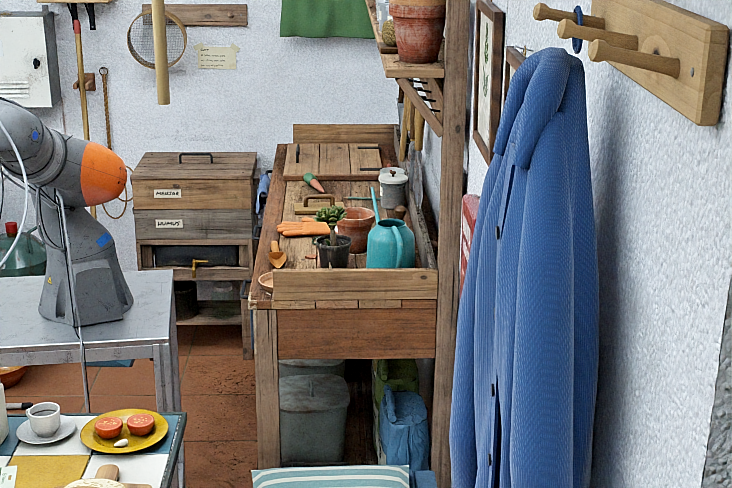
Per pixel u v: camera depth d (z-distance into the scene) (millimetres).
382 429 2707
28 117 2147
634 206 1068
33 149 2167
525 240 1072
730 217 812
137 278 2888
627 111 1093
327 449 2874
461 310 1368
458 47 2248
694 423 894
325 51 4037
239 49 4020
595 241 1099
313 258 2696
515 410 1094
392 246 2472
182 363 4069
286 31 3909
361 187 3307
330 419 2836
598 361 1125
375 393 2935
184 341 4258
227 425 3619
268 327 2460
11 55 3847
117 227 4255
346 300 2444
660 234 985
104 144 4133
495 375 1245
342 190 3275
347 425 3133
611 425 1162
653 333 1010
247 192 3845
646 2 956
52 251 2589
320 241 2621
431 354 2503
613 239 1150
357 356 2498
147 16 3947
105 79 4026
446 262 2418
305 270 2419
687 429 913
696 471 889
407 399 2769
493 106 1866
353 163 3503
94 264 2570
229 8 3947
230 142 4148
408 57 2322
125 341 2513
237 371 4008
